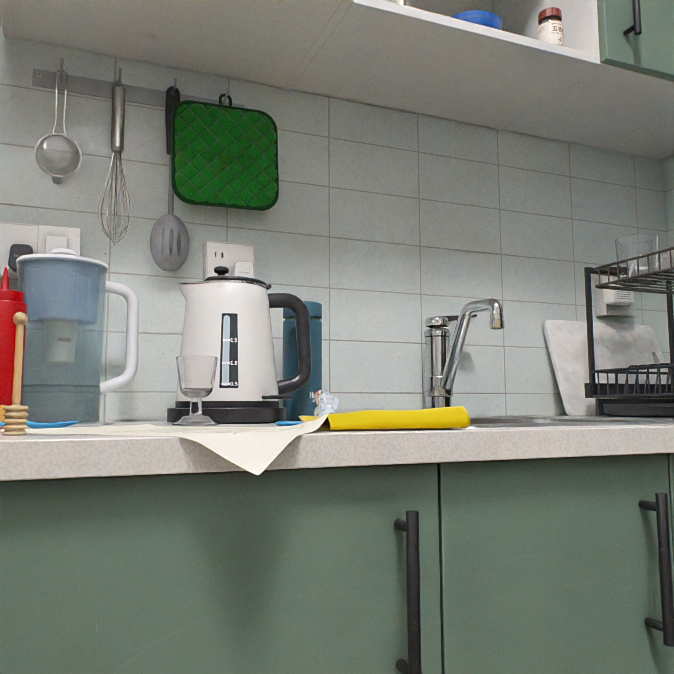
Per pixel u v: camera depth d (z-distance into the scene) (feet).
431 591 2.071
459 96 4.226
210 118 3.771
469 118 4.551
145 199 3.735
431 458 2.058
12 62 3.536
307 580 1.921
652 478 2.468
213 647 1.801
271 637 1.865
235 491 1.866
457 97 4.240
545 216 4.834
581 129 4.740
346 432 2.011
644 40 3.908
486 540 2.166
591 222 4.999
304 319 3.478
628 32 3.817
